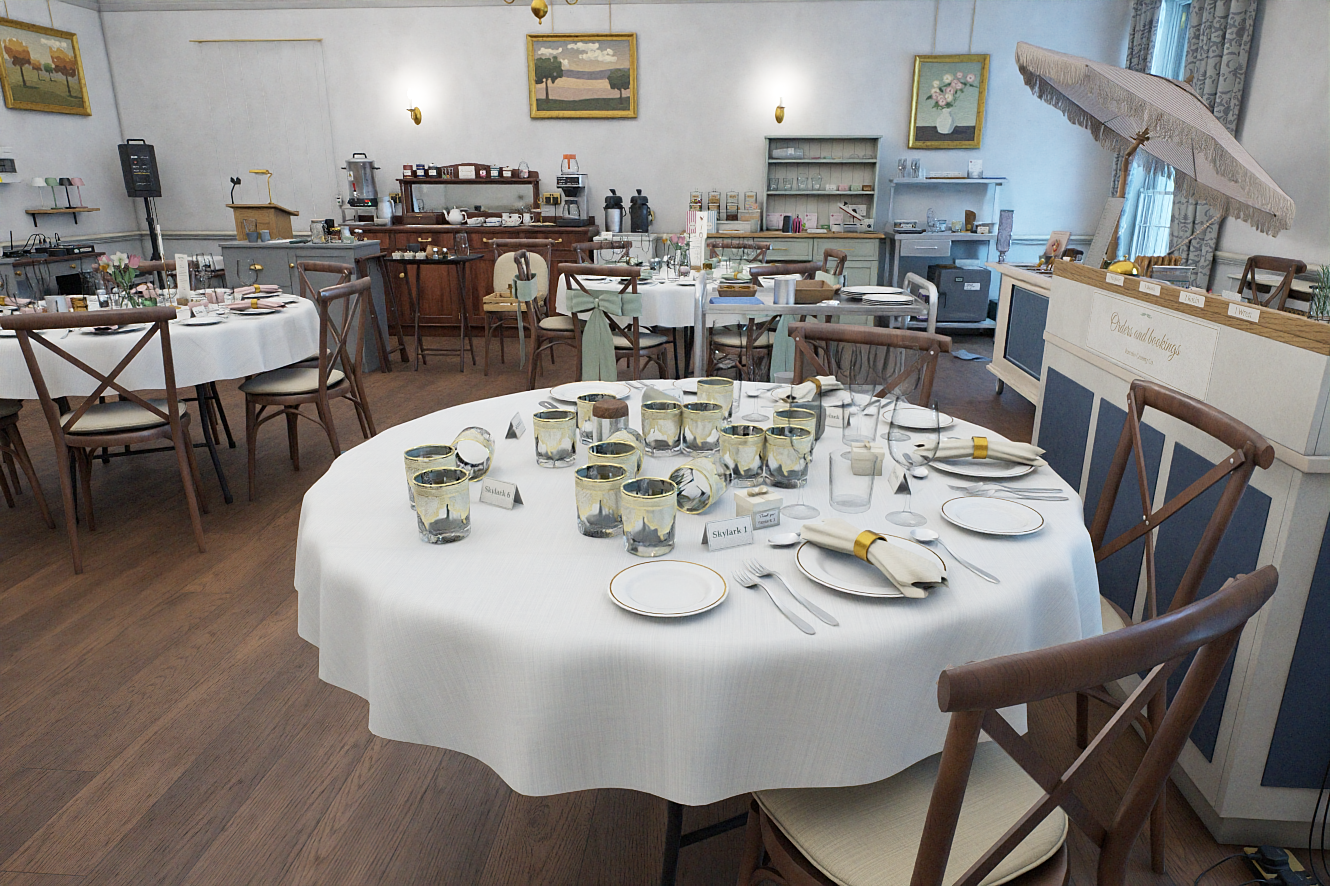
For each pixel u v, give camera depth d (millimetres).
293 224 7548
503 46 6974
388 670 1101
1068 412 2419
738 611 1066
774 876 1169
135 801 1813
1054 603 1189
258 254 5656
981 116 6825
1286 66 4869
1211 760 1677
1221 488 1659
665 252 7377
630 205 7280
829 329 2421
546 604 1084
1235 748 1600
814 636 1009
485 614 1059
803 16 6742
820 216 7142
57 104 6684
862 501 1433
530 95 7030
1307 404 1416
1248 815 1639
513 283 4787
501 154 7233
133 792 1840
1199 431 1747
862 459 1549
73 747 1986
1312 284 4488
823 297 2740
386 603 1105
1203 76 5434
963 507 1382
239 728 2055
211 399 4106
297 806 1799
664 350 4511
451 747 1116
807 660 996
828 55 6813
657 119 7055
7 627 2520
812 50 6811
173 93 7285
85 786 1858
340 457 1662
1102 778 1885
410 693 1102
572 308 4249
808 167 7030
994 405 5019
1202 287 5543
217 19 7078
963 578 1155
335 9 6986
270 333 3333
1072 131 6847
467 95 7110
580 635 1011
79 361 2735
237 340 3201
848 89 6877
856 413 1965
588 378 4313
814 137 6786
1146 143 4811
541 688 997
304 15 7017
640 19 6837
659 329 7557
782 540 1269
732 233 6778
